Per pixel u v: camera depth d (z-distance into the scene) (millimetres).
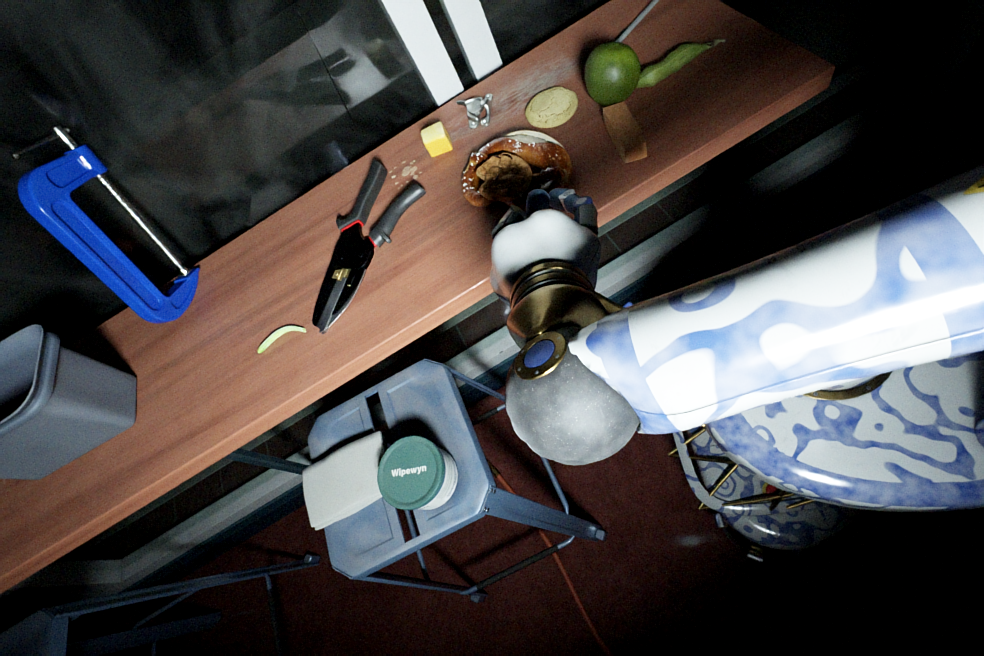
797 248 200
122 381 669
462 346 1643
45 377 559
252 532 1708
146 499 622
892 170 1586
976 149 1531
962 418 547
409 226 662
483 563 1448
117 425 638
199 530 1579
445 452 802
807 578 1195
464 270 598
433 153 704
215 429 612
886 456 553
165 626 1436
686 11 678
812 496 587
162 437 634
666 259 1528
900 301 171
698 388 204
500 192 588
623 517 1384
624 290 1545
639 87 632
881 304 173
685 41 653
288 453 1674
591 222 388
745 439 611
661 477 1399
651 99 626
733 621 1203
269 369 627
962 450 534
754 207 1520
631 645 1246
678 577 1279
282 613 1573
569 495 1457
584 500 1437
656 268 1544
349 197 730
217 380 648
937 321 168
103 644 1268
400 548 782
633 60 586
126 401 659
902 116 1486
